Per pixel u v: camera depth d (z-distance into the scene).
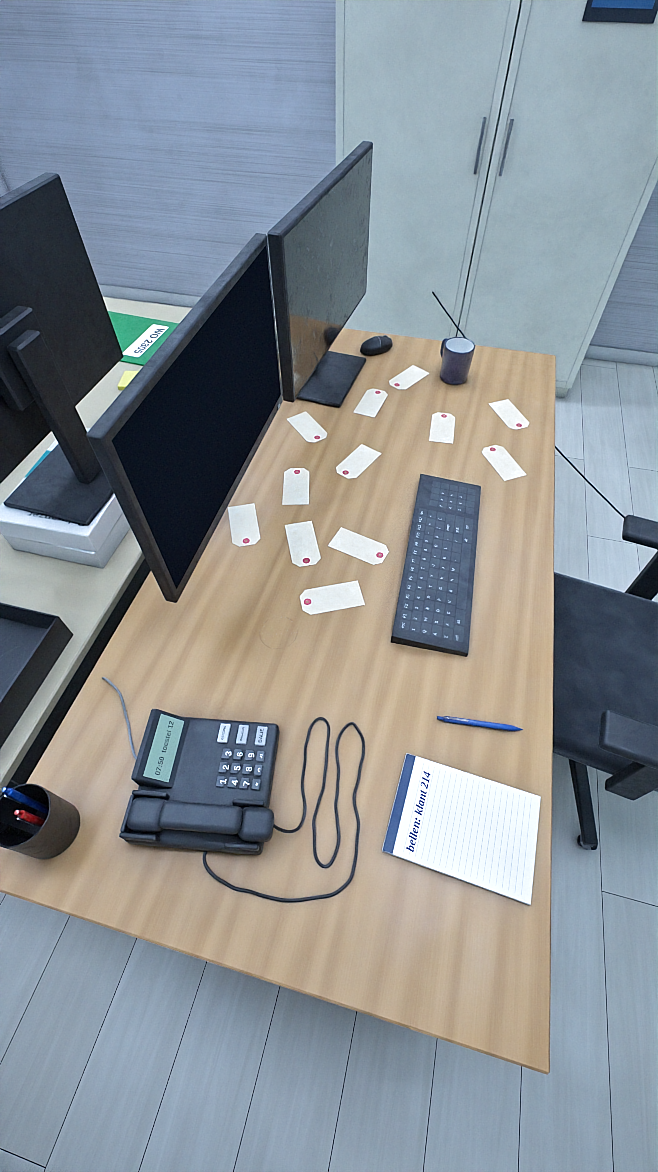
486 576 1.035
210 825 0.701
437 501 1.131
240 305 0.845
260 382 1.001
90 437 0.574
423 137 1.917
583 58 1.662
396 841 0.745
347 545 1.084
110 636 1.128
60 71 2.422
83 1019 1.204
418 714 0.866
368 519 1.129
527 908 0.703
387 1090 1.131
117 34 2.265
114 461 0.601
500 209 2.032
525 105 1.781
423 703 0.877
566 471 2.298
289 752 0.830
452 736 0.844
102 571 1.048
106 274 3.173
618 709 1.125
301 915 0.699
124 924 0.694
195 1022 1.200
